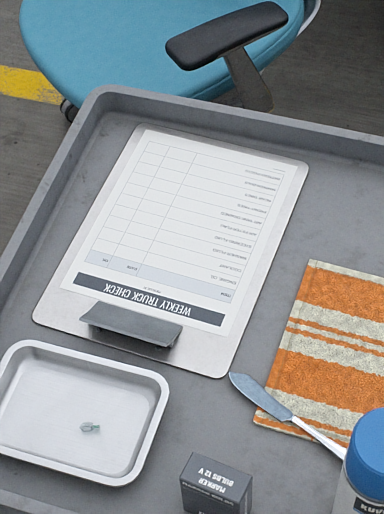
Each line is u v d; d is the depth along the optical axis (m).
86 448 0.956
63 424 0.973
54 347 1.003
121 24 1.748
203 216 1.122
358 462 0.731
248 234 1.104
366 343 1.012
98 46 1.725
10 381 1.000
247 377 0.991
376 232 1.102
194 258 1.087
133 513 0.918
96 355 1.024
